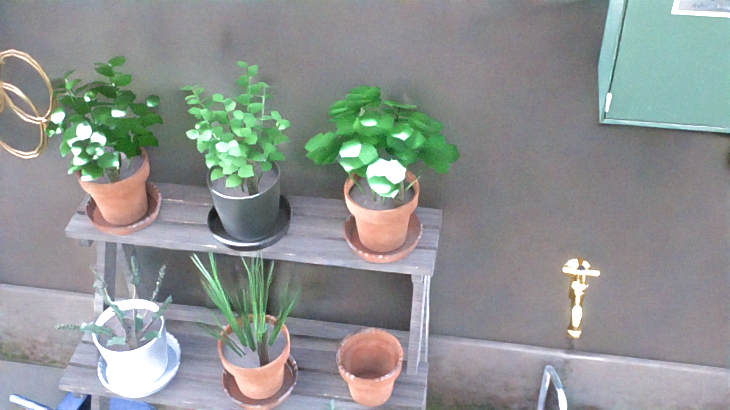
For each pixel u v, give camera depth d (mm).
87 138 1545
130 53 1535
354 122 1420
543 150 1518
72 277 2002
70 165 1493
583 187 1558
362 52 1448
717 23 1141
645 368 1837
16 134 1721
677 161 1484
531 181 1570
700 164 1479
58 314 2083
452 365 1946
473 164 1567
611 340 1820
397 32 1410
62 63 1578
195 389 1623
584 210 1594
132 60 1545
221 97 1392
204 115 1439
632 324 1776
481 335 1883
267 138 1553
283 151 1627
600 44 1360
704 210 1544
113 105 1546
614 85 1231
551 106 1454
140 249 1892
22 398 2097
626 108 1254
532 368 1903
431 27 1393
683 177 1504
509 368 1917
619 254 1652
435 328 1895
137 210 1598
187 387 1627
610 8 1286
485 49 1402
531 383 1939
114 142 1456
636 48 1186
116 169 1511
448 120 1511
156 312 1557
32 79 1617
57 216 1867
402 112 1501
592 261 1677
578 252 1667
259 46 1476
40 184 1808
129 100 1472
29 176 1797
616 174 1525
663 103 1237
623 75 1218
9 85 1574
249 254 1565
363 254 1508
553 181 1561
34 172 1786
